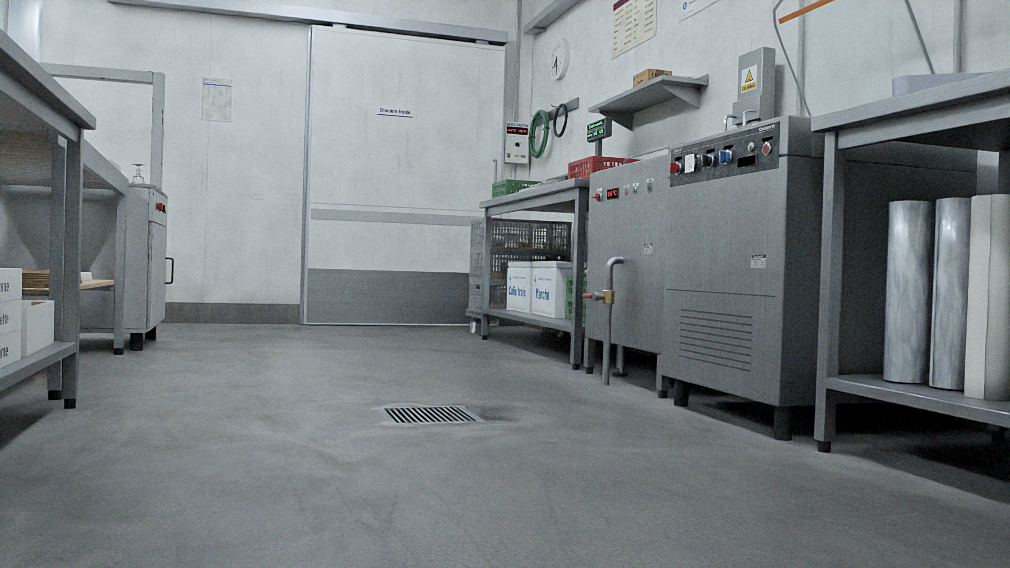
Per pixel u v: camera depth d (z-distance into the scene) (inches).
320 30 229.45
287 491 62.22
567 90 224.83
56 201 97.20
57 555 46.86
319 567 46.75
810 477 71.30
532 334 222.75
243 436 81.32
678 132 165.64
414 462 72.90
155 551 48.25
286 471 68.22
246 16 226.54
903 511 61.27
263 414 93.50
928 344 91.65
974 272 68.96
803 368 86.34
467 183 243.98
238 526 53.51
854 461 77.97
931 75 73.81
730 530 55.83
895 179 89.57
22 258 145.93
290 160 231.77
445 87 241.12
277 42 229.77
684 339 104.12
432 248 241.16
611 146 196.48
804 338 86.28
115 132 217.28
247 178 228.24
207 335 189.88
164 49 220.53
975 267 68.85
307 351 162.25
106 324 150.63
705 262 99.74
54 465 67.18
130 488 61.36
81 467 66.91
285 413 94.60
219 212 226.15
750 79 133.47
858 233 88.16
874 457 79.93
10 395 99.85
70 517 53.88
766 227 88.02
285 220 231.77
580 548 51.43
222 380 119.05
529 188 177.96
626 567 48.28
